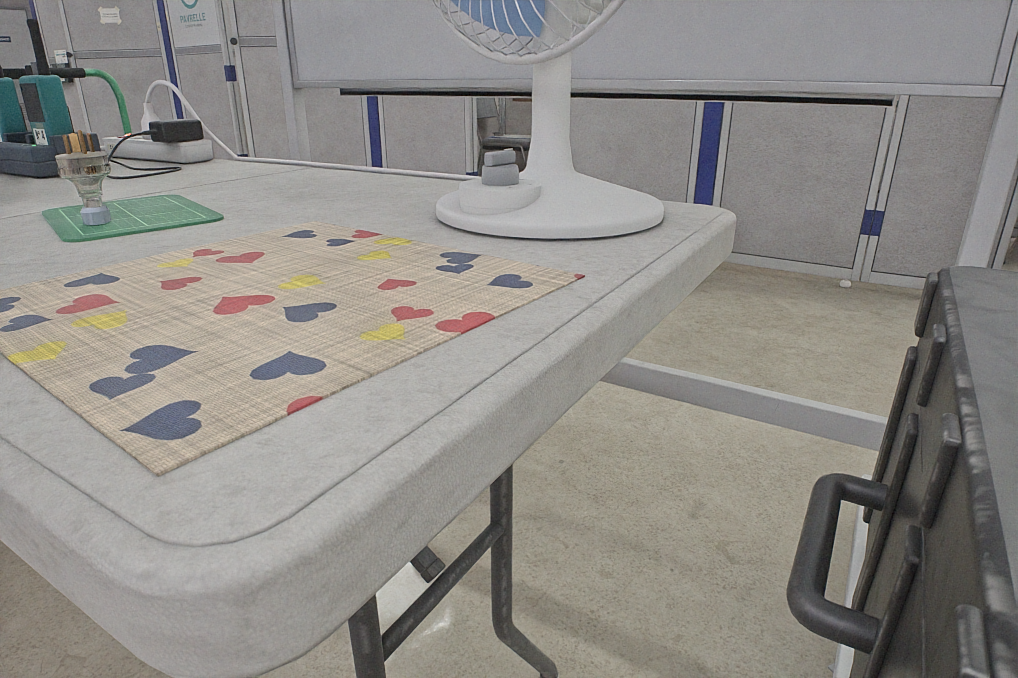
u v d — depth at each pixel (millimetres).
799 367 1982
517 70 1031
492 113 4688
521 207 502
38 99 826
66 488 196
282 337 304
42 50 817
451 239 494
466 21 1049
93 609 187
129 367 273
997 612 136
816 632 263
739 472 1454
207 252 455
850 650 837
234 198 672
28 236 516
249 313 336
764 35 826
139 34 4635
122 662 970
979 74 719
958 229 2476
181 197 666
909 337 2211
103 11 4571
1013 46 692
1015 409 218
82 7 4560
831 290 2706
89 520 181
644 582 1136
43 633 1018
